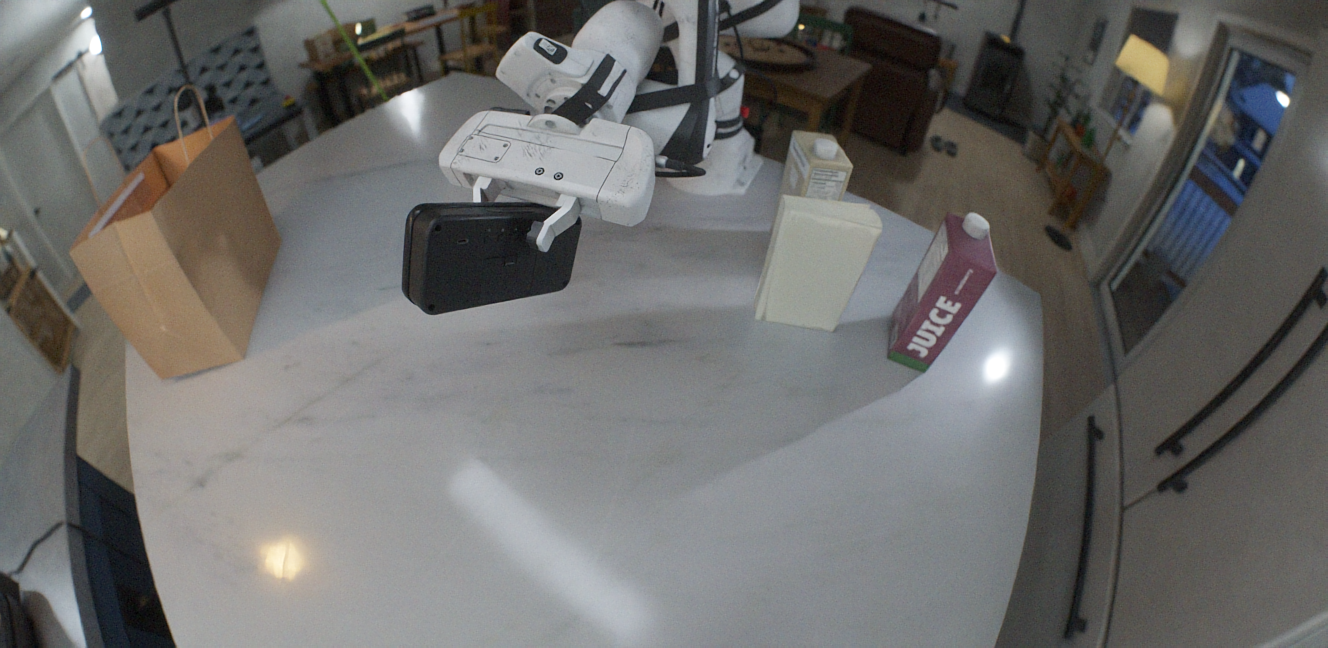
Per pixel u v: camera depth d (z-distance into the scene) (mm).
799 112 3216
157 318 374
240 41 1698
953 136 3282
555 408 480
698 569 365
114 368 1342
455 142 360
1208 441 312
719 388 501
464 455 436
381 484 403
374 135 1004
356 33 2618
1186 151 1031
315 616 293
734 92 645
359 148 955
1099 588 440
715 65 439
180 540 298
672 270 633
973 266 384
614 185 333
